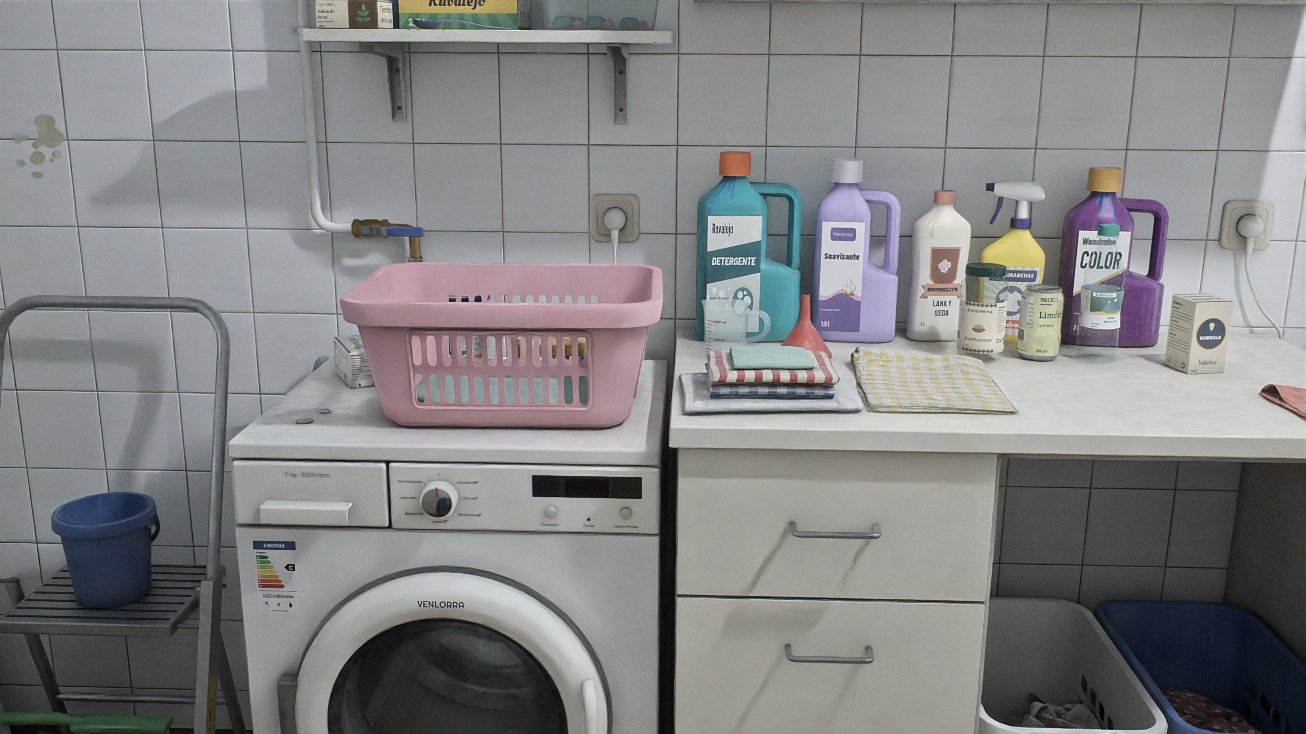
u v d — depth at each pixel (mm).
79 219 2124
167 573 2189
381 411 1781
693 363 1869
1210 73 1988
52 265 2147
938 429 1546
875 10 1982
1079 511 2192
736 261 1962
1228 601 2189
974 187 2050
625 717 1724
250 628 1711
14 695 2376
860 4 1981
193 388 2197
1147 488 2178
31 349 2189
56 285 2156
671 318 2131
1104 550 2210
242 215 2111
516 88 2037
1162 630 2107
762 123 2036
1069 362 1890
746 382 1613
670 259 2102
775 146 2047
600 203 2072
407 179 2083
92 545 2011
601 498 1635
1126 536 2201
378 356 1651
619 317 1603
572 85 2032
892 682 1648
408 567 1677
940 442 1543
